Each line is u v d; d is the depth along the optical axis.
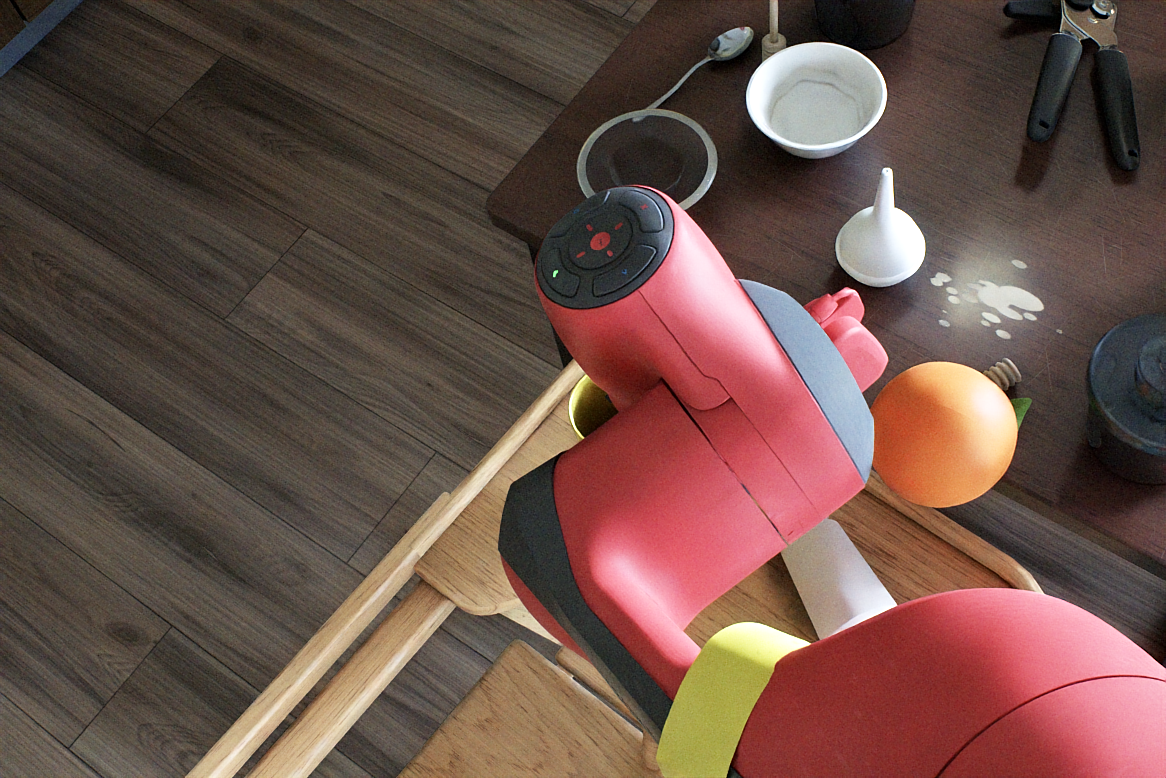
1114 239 1.069
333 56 2.297
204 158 2.225
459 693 1.737
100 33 2.394
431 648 1.771
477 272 2.048
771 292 0.649
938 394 0.907
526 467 1.062
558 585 0.596
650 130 1.179
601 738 1.123
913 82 1.169
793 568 0.960
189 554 1.880
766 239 1.110
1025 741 0.386
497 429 1.914
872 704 0.432
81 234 2.179
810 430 0.602
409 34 2.300
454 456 1.902
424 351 1.992
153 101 2.299
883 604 0.920
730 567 0.619
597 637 0.562
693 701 0.496
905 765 0.411
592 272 0.623
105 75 2.343
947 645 0.428
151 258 2.138
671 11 1.242
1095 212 1.083
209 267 2.115
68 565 1.896
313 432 1.949
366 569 1.836
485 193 2.117
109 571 1.883
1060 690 0.396
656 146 1.170
